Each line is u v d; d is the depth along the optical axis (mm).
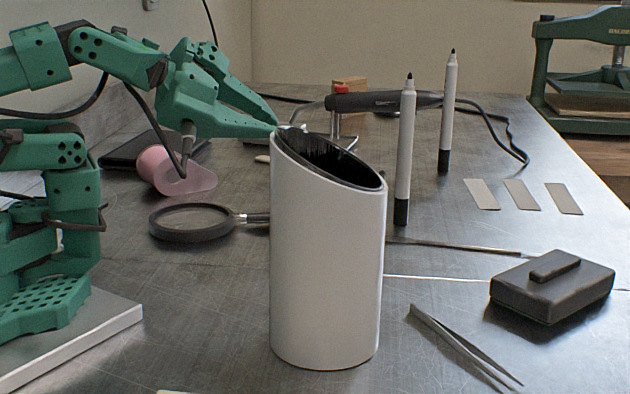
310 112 1228
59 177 492
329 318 464
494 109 1300
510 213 780
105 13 1053
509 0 2162
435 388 462
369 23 2214
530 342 521
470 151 1019
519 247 690
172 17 1390
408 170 713
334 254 449
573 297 555
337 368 478
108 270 613
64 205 499
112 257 638
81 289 519
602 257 673
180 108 507
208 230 675
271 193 464
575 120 1796
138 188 819
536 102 1915
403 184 716
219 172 887
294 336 475
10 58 457
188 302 562
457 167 941
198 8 1582
